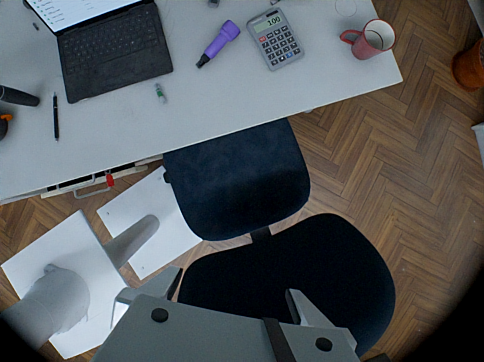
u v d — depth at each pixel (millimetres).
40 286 544
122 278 627
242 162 879
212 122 655
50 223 1379
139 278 1331
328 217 645
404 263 1275
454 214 1283
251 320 91
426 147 1326
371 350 1233
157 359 64
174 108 662
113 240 932
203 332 79
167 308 89
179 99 664
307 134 1364
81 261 632
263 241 714
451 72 1342
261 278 540
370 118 1356
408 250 1280
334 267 481
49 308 496
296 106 649
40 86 685
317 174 1341
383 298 383
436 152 1321
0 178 667
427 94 1352
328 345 78
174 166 887
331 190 1330
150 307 87
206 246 1333
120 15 681
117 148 659
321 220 647
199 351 70
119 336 69
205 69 668
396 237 1291
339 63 654
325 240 561
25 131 675
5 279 1358
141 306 87
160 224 1340
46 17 625
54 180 659
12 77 693
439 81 1355
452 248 1265
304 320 115
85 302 604
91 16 664
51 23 644
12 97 577
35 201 1394
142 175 1381
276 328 84
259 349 75
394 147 1335
